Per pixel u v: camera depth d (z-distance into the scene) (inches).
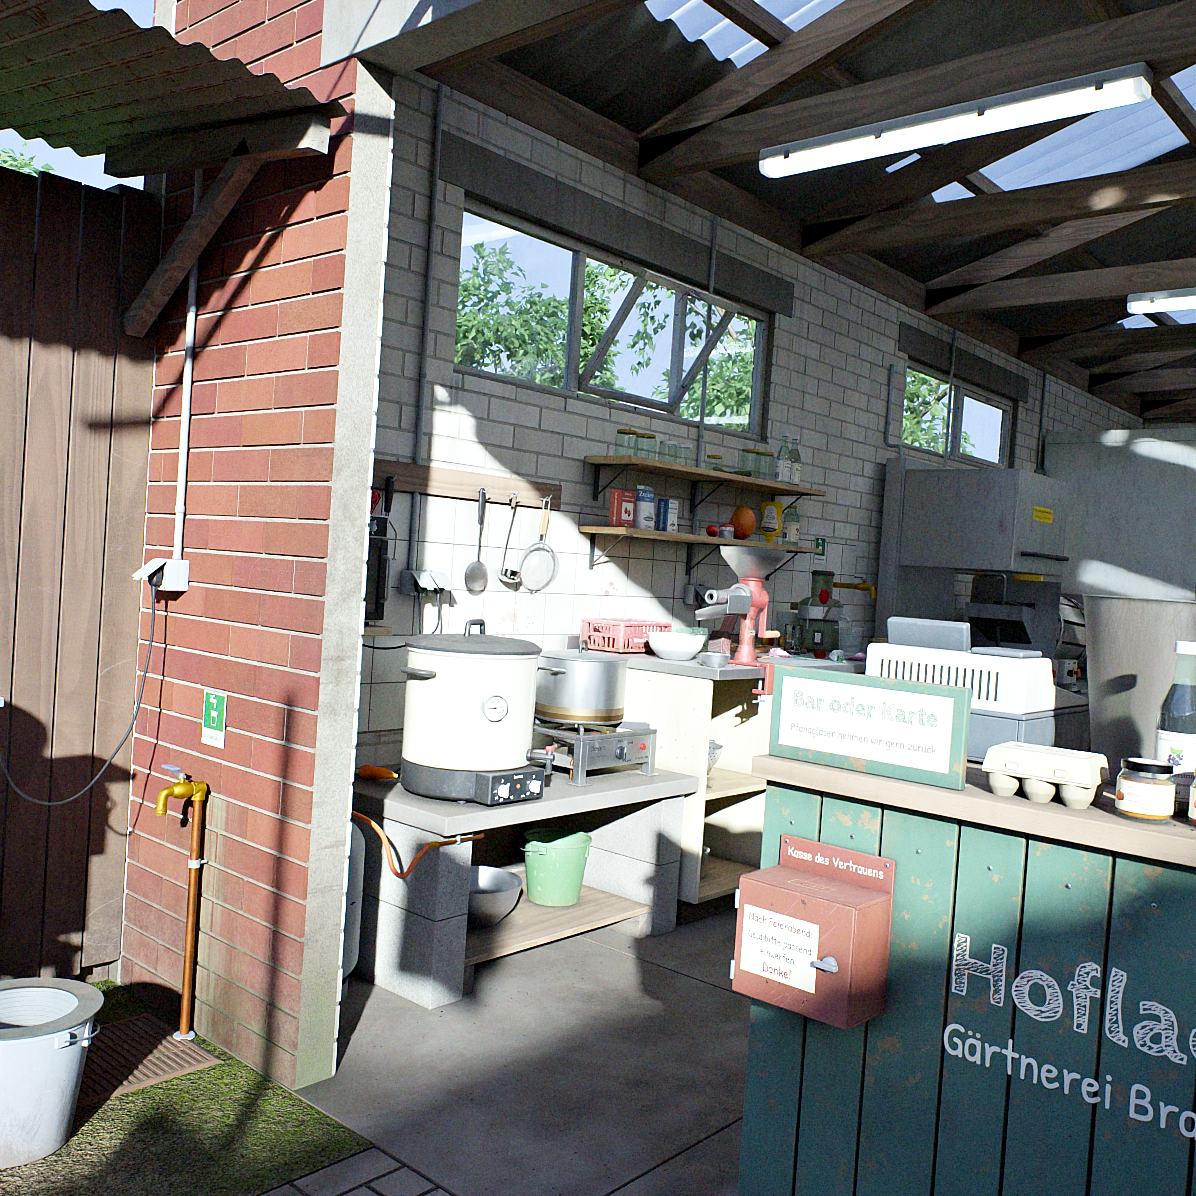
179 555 111.12
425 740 121.30
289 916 98.08
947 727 64.97
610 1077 104.05
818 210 204.97
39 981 91.16
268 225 103.11
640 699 155.01
